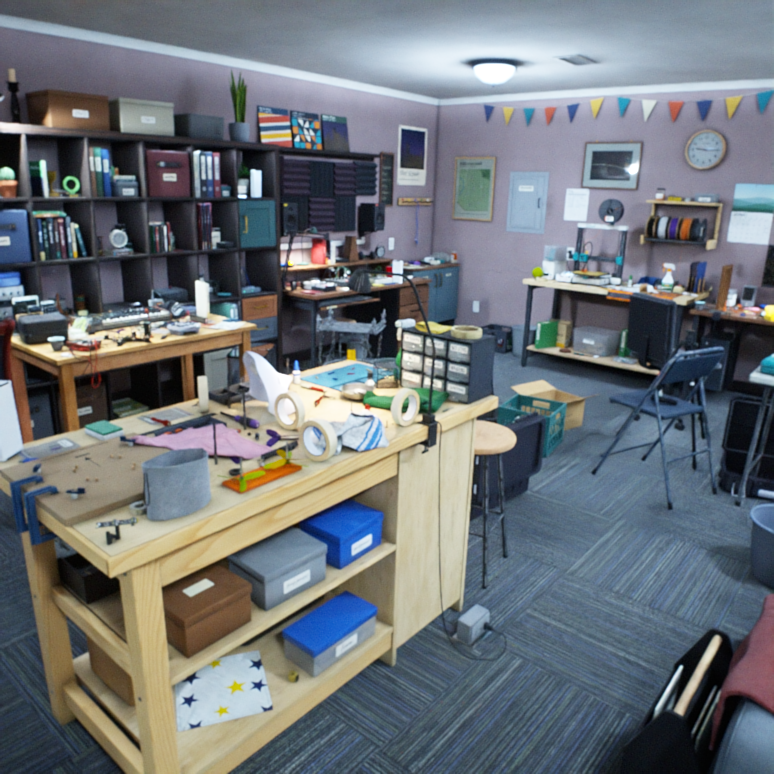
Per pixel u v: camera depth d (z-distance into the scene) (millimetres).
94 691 1790
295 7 3304
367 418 1856
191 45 4269
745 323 5204
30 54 3687
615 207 5319
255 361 1876
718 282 5274
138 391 4544
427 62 4670
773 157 4834
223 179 4561
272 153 4690
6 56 3594
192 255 4387
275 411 1889
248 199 4583
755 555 2662
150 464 1355
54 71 3808
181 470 1331
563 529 3077
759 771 1123
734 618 2440
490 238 6575
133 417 1925
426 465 2062
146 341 3354
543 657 2217
